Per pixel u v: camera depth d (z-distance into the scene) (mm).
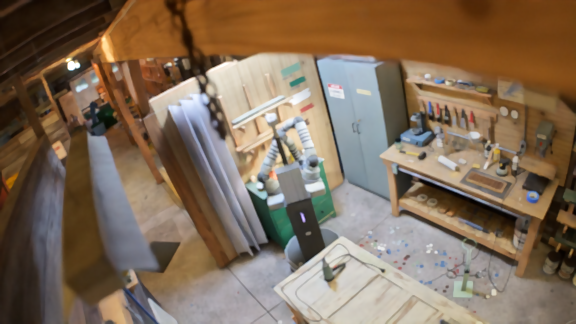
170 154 3202
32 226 1228
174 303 3598
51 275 1152
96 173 1001
